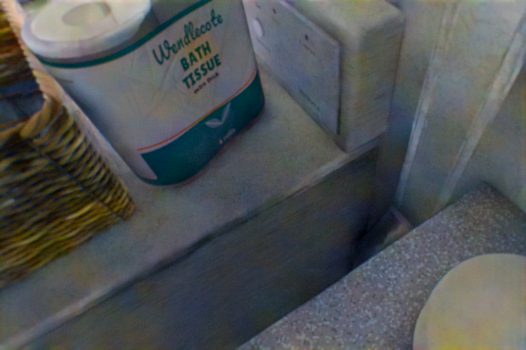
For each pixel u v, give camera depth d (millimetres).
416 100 449
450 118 410
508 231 364
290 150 448
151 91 315
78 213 343
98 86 289
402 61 436
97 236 390
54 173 297
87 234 374
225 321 592
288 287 651
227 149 457
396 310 324
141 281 377
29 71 562
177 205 408
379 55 336
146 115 327
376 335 312
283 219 456
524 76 304
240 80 412
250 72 422
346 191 505
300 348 310
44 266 367
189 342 567
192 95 361
